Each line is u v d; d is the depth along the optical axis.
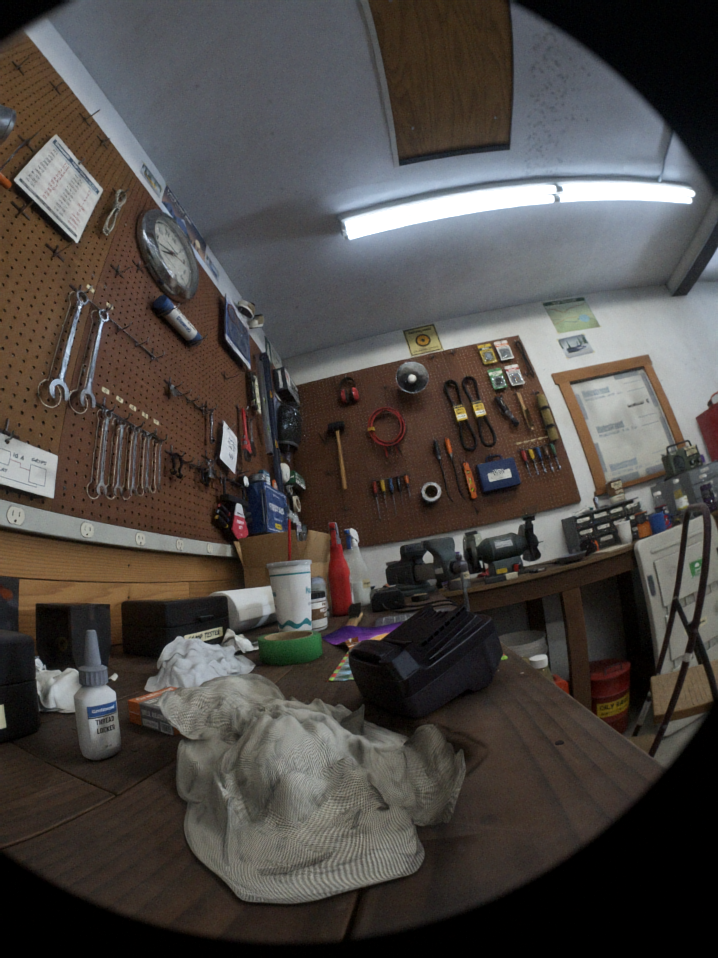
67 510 0.598
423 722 0.206
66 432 0.632
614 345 1.851
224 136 1.116
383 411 2.170
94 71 0.735
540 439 1.856
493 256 1.788
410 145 1.186
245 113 1.032
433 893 0.053
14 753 0.144
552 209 1.413
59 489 0.590
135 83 0.830
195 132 1.079
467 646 0.246
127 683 0.358
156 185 1.183
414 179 1.348
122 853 0.079
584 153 1.042
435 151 1.203
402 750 0.168
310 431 2.385
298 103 1.009
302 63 0.850
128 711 0.265
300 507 2.093
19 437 0.519
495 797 0.100
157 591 0.796
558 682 1.024
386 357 2.411
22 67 0.434
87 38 0.598
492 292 2.088
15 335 0.532
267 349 2.357
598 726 0.119
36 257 0.585
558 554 1.638
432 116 1.044
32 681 0.201
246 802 0.120
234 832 0.102
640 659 1.134
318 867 0.078
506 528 1.795
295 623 0.635
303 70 0.878
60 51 0.570
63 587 0.543
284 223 1.572
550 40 0.566
